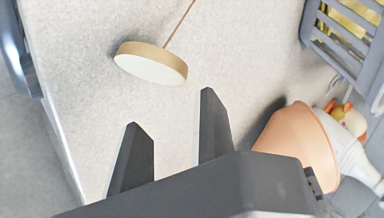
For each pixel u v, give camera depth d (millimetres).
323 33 366
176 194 100
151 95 312
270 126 455
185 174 104
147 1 245
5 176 1361
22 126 1275
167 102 332
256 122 486
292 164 99
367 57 320
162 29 271
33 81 332
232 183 92
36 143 1373
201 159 121
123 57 233
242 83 397
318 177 401
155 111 329
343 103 647
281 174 95
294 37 409
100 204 116
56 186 1614
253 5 323
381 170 678
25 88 509
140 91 299
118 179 142
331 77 576
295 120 423
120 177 143
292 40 411
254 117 472
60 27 213
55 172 1551
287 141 417
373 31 302
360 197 759
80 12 216
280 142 424
